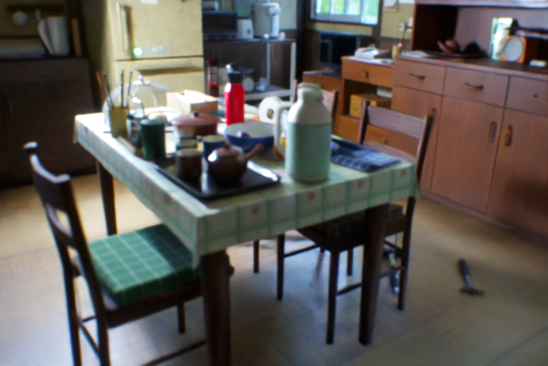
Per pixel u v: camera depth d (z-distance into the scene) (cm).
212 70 236.2
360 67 371.8
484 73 279.4
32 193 332.8
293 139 145.2
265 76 476.0
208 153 158.4
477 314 213.2
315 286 231.8
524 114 264.5
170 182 147.1
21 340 192.7
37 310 210.9
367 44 418.1
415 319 209.2
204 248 128.8
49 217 138.4
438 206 323.0
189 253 157.2
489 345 194.3
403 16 381.0
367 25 413.5
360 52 379.0
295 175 148.3
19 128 328.1
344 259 256.0
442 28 346.2
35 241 269.1
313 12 472.9
